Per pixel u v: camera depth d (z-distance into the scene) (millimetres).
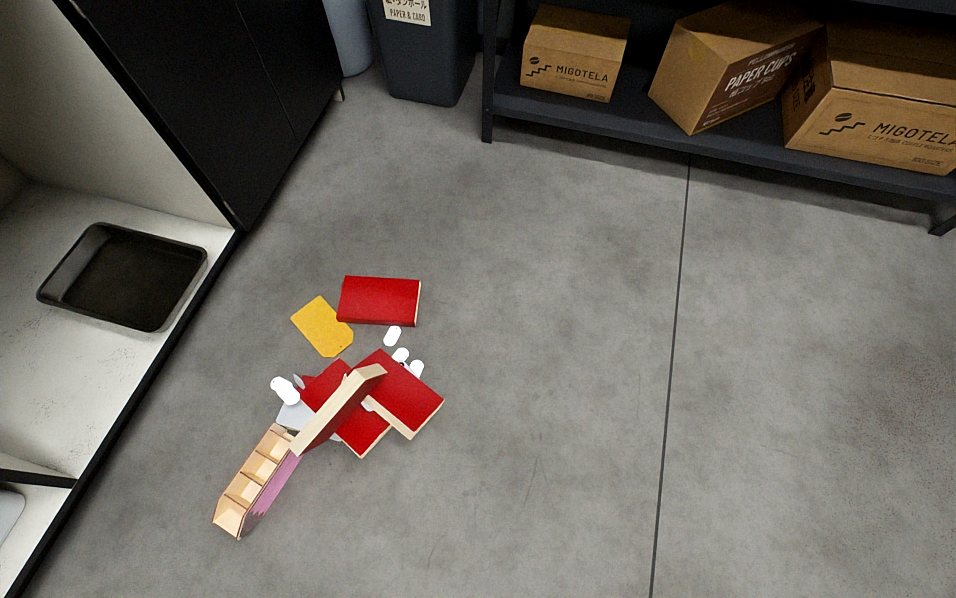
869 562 835
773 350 1023
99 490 898
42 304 976
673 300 1081
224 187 965
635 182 1245
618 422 953
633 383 990
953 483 895
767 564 835
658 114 1181
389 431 947
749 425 948
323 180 1255
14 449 840
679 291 1092
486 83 1142
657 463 915
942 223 1126
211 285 1101
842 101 993
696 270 1118
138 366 912
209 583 826
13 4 629
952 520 866
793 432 941
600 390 984
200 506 884
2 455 803
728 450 926
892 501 881
